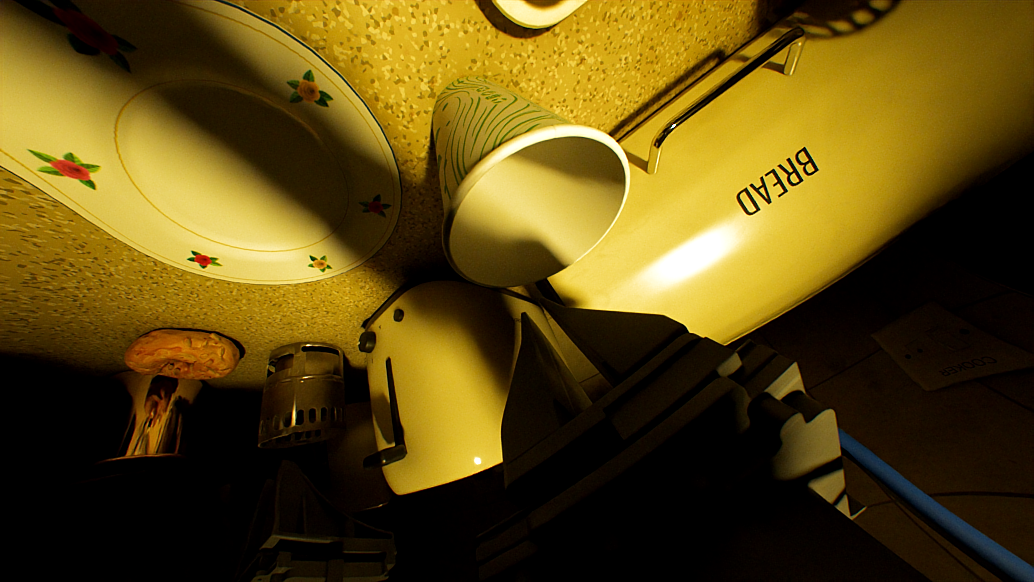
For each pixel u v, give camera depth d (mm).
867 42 120
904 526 189
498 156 65
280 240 163
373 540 170
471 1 107
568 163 123
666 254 180
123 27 63
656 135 151
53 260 112
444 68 127
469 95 107
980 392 187
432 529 527
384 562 158
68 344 155
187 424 224
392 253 221
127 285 143
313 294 225
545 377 76
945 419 193
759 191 154
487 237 136
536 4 107
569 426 55
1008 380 183
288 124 115
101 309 146
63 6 58
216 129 102
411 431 192
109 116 78
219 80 88
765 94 149
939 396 199
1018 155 125
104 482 290
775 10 148
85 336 156
